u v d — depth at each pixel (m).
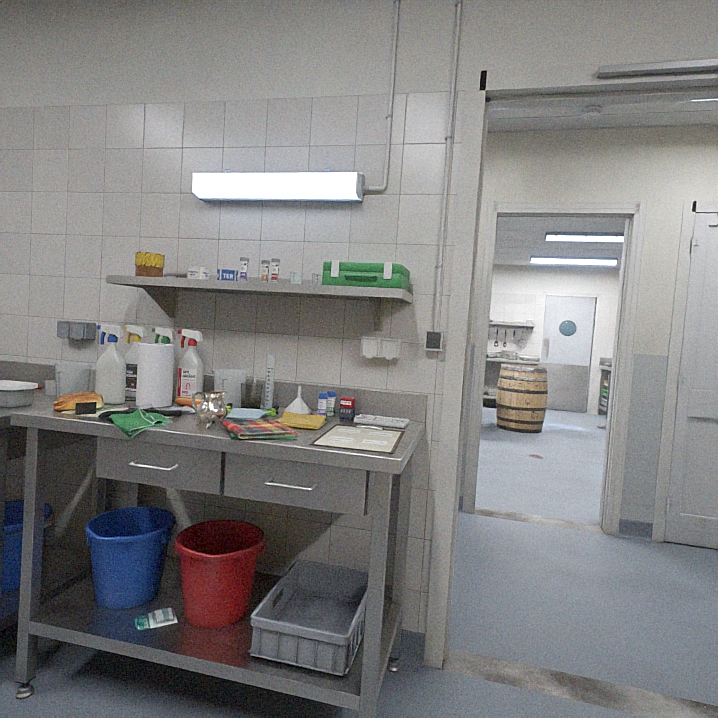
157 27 2.068
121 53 2.109
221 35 2.005
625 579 2.704
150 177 2.098
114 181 2.137
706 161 3.144
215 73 2.016
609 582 2.656
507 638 2.096
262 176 1.883
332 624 1.670
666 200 3.200
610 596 2.510
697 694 1.848
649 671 1.955
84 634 1.556
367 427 1.635
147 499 2.149
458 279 1.818
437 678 1.825
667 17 1.649
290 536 2.006
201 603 1.598
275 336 1.994
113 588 1.676
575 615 2.311
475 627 2.158
